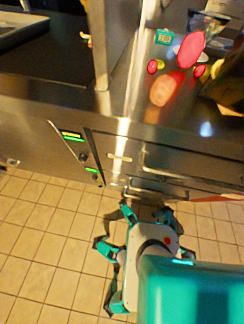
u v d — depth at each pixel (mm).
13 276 672
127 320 627
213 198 722
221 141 159
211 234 896
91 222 862
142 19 463
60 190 959
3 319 582
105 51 148
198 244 853
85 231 829
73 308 631
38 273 691
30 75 188
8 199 884
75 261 739
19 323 581
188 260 181
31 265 706
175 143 184
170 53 327
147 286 134
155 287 126
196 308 118
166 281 129
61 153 369
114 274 671
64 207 896
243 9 385
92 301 653
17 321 584
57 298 645
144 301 133
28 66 203
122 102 177
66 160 425
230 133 165
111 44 188
